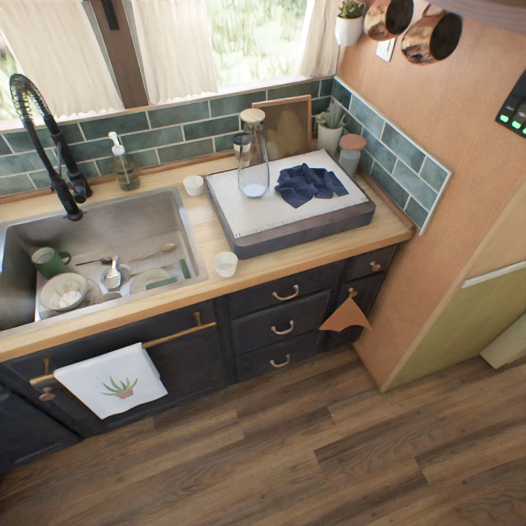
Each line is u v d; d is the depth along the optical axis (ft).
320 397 5.593
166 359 4.071
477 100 2.731
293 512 4.647
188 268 4.282
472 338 5.094
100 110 3.730
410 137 3.464
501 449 5.128
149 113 3.953
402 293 4.324
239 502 4.721
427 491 4.794
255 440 5.202
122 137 4.039
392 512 4.649
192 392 4.983
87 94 3.554
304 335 4.893
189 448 5.144
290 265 3.446
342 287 4.325
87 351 3.389
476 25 2.631
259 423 5.352
